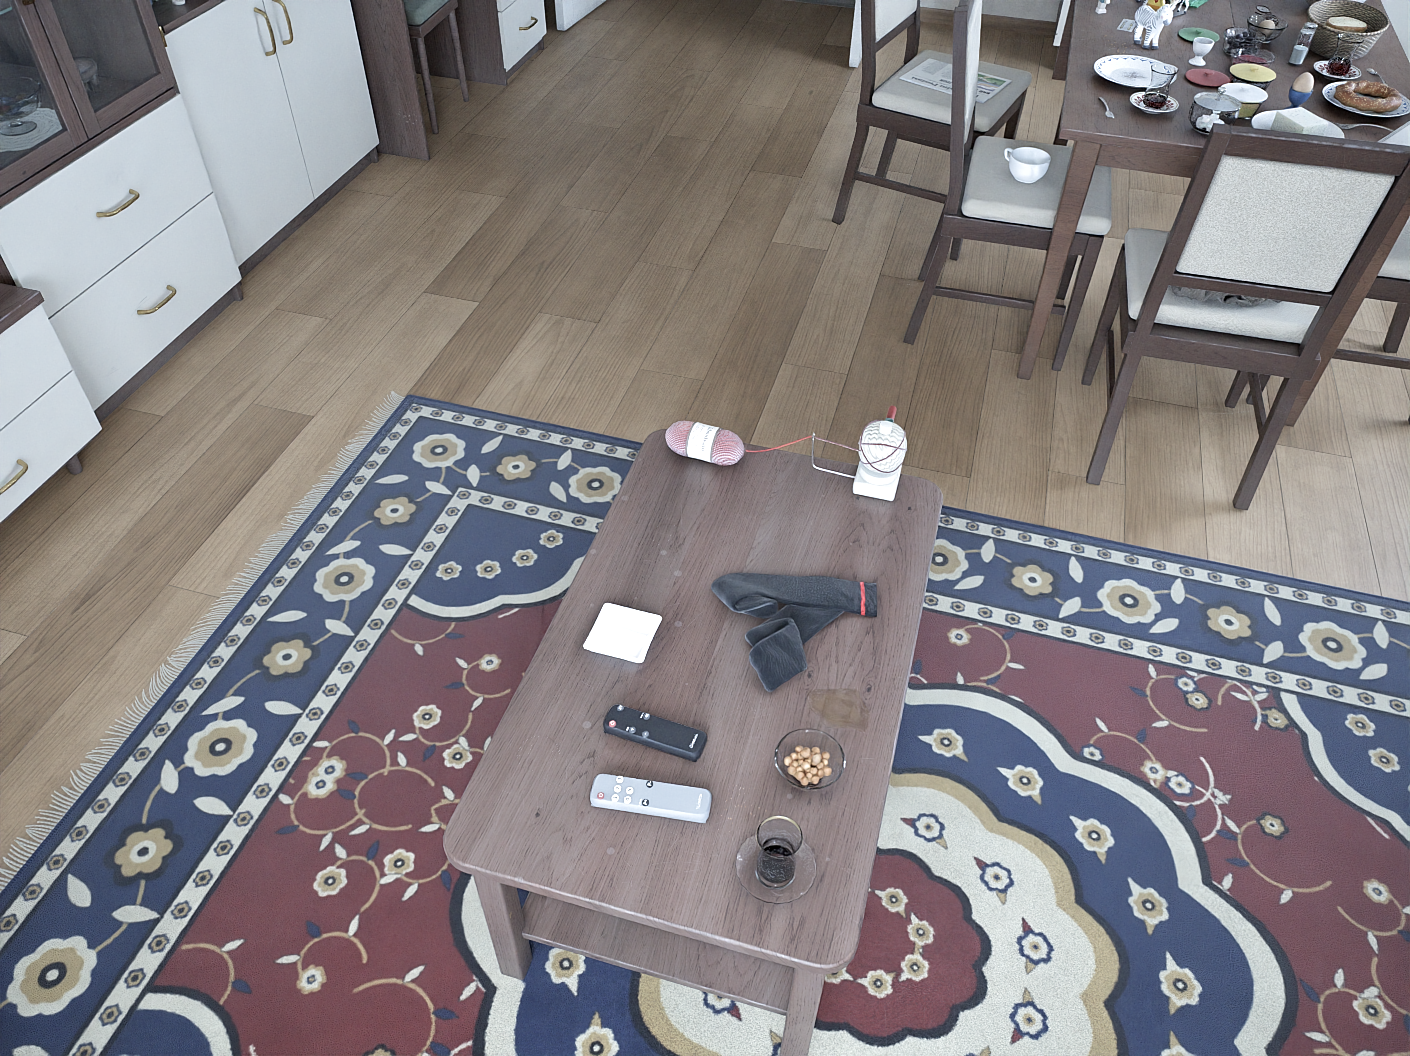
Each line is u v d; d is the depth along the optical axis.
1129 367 2.546
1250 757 2.165
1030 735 2.195
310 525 2.598
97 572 2.484
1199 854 2.011
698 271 3.452
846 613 1.833
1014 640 2.374
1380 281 2.672
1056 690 2.278
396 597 2.438
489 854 1.506
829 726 1.667
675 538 1.956
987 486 2.738
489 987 1.816
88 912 1.899
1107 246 3.600
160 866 1.963
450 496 2.679
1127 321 2.524
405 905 1.917
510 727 1.658
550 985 1.820
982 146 3.047
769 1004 1.680
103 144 2.638
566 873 1.487
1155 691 2.280
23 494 2.498
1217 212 2.213
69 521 2.601
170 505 2.646
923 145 4.121
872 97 3.326
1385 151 2.035
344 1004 1.793
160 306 2.884
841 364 3.103
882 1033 1.773
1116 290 2.825
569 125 4.203
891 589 1.874
